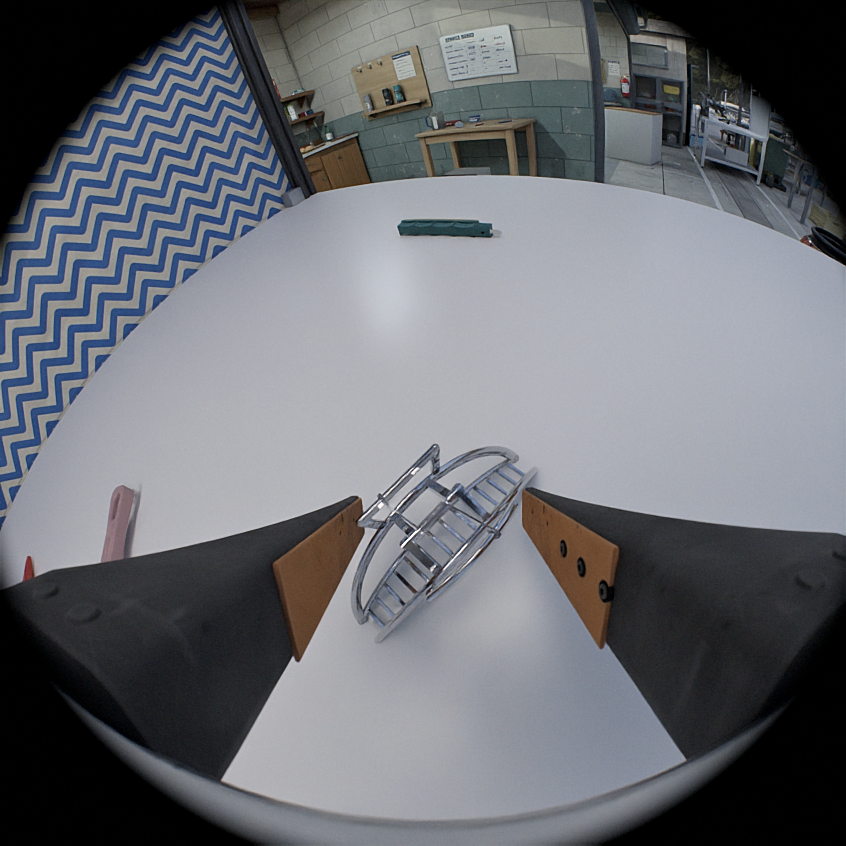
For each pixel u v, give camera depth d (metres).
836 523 0.080
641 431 0.149
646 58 3.084
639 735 0.071
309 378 0.229
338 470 0.176
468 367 0.201
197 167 0.438
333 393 0.213
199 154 0.426
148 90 0.261
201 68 0.312
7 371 0.252
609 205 0.318
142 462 0.224
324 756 0.088
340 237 0.398
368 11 1.421
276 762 0.086
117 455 0.242
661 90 3.483
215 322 0.341
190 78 0.310
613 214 0.300
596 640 0.050
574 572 0.065
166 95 0.297
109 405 0.313
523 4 1.051
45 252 0.259
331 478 0.174
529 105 1.786
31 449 0.318
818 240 0.668
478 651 0.110
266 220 0.625
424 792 0.075
